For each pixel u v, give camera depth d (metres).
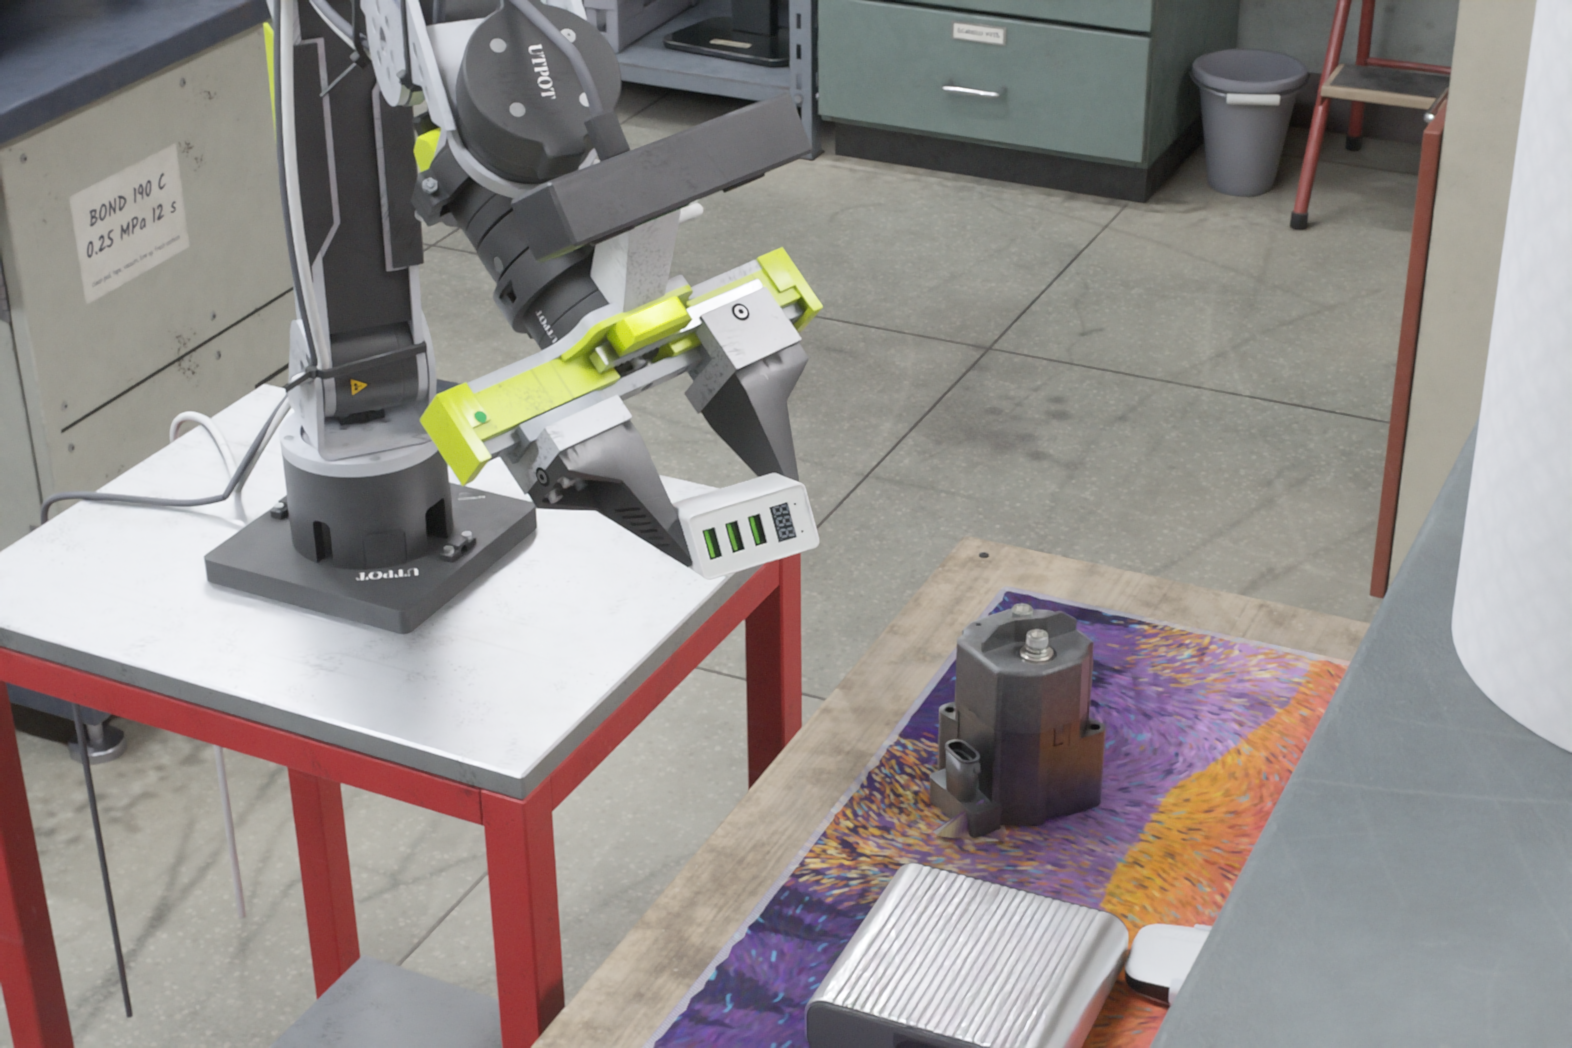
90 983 2.292
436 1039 1.735
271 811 2.528
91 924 2.368
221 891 2.412
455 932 2.353
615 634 1.394
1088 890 1.164
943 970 1.062
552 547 1.482
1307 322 3.561
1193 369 3.427
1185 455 3.201
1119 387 3.379
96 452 2.451
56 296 2.352
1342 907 0.513
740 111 0.972
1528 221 0.539
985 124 3.969
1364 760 0.560
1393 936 0.505
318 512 1.418
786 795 1.235
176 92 2.453
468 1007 1.765
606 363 1.000
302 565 1.435
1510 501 0.560
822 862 1.185
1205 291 3.660
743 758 2.605
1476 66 2.422
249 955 2.326
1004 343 3.506
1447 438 2.606
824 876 1.175
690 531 0.978
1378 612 0.619
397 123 1.309
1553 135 0.523
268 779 2.578
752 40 4.276
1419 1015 0.484
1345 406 3.322
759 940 1.133
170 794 2.555
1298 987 0.491
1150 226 3.883
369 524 1.417
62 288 2.357
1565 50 0.514
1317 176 4.066
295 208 1.290
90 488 2.454
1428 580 0.630
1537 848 0.531
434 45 1.001
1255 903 0.515
